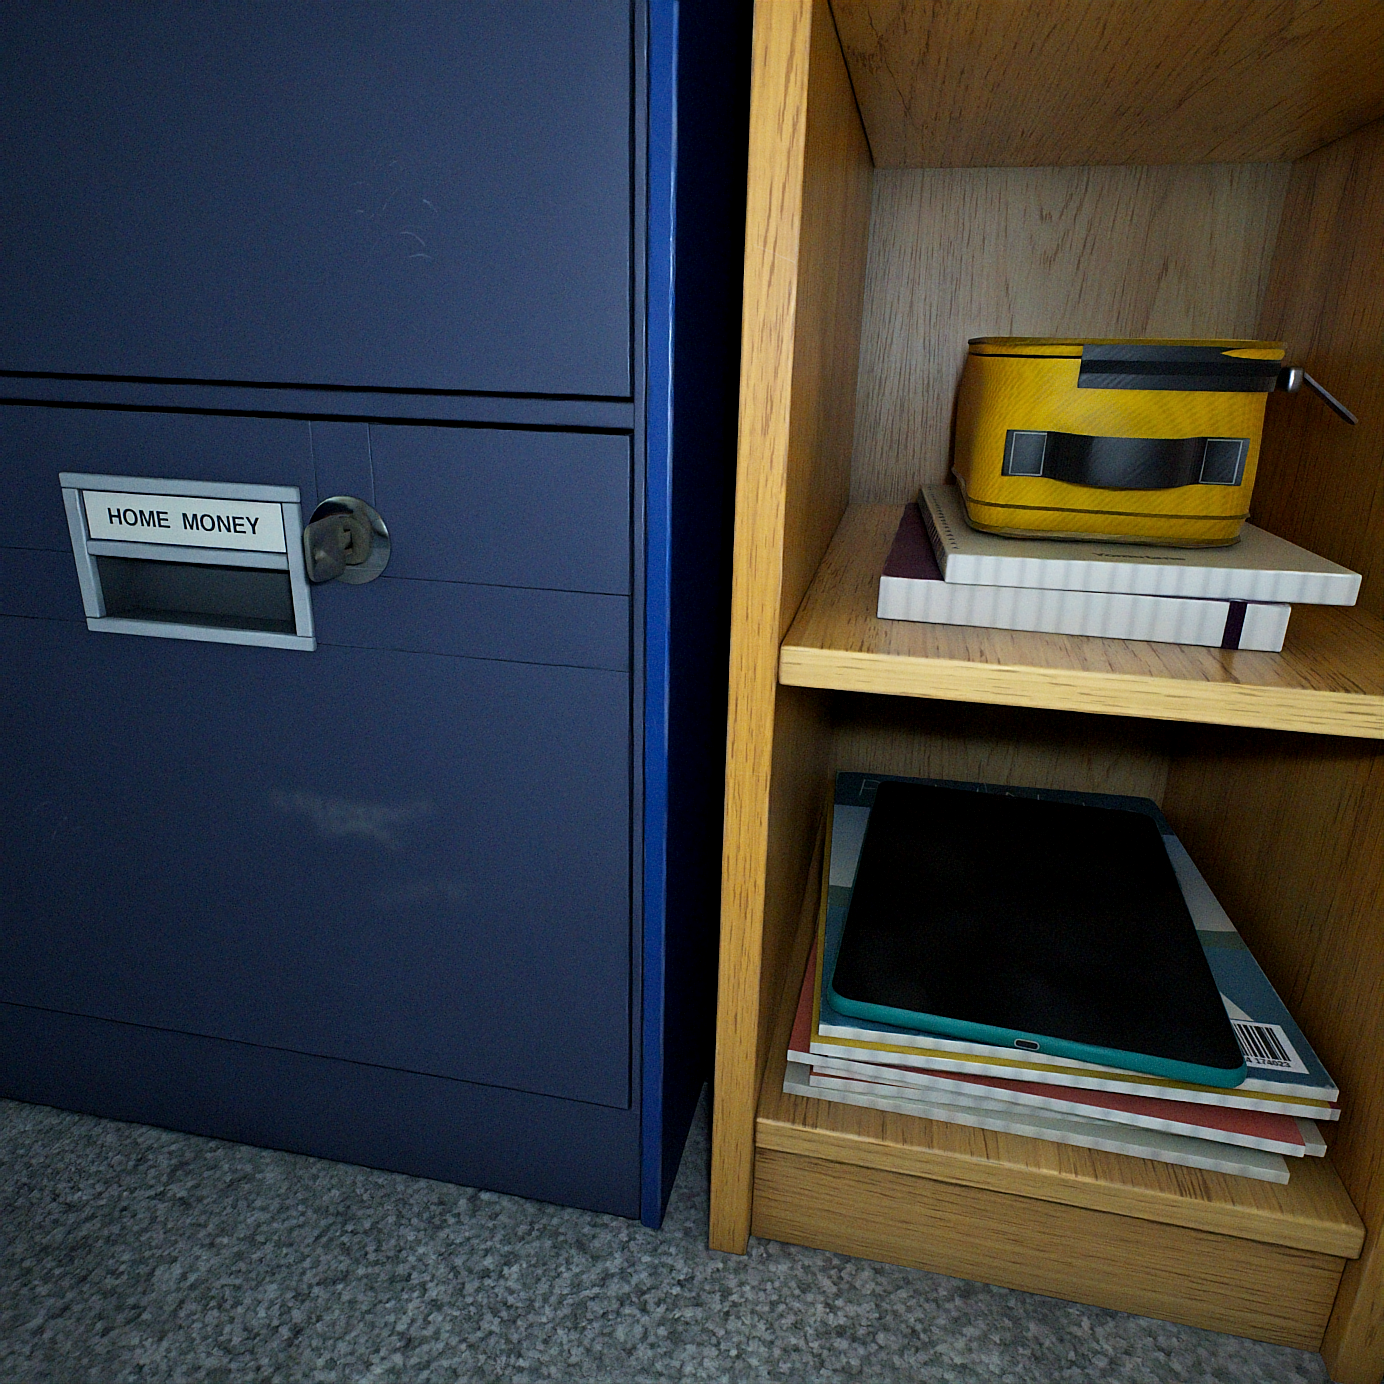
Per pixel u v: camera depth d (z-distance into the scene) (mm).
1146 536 402
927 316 662
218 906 462
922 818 609
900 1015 433
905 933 490
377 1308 436
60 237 372
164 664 425
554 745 398
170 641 420
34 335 388
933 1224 449
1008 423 400
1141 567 377
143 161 357
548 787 405
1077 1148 431
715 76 363
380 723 412
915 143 557
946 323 661
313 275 357
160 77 346
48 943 492
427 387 361
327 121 339
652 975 425
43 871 478
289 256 356
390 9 324
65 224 370
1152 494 394
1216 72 406
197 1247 463
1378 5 327
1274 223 606
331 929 452
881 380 681
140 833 458
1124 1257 433
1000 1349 425
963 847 575
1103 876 548
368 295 355
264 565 396
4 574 427
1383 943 403
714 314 399
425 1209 484
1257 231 609
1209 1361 423
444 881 431
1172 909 517
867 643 374
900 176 639
